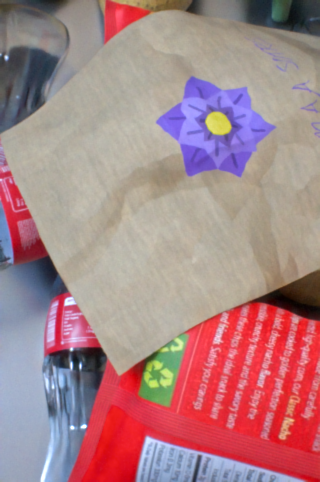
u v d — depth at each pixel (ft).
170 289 1.924
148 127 2.007
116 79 2.094
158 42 2.103
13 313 2.318
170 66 2.065
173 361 1.909
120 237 1.973
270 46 2.132
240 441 1.890
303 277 2.215
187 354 1.905
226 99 2.041
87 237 1.976
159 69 2.065
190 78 2.053
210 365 1.898
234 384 1.893
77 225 1.981
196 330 1.911
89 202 1.986
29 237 2.096
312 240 2.031
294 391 1.887
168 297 1.921
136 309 1.926
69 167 2.027
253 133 2.024
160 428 1.910
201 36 2.127
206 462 1.905
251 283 1.957
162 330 1.914
